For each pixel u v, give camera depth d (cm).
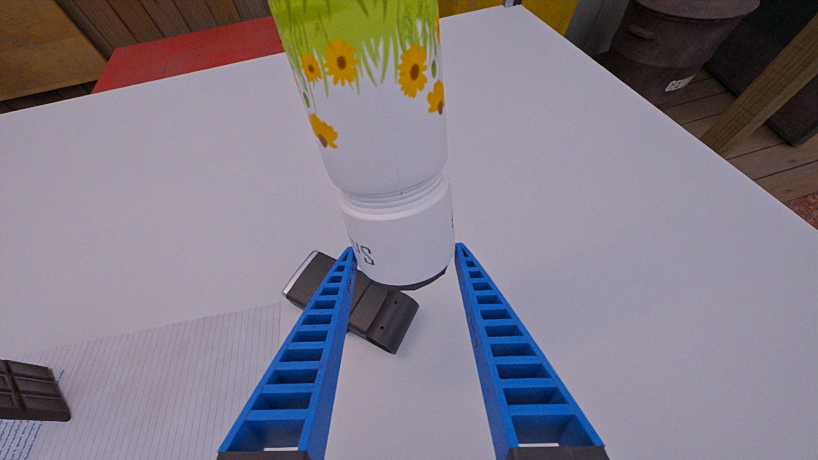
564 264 32.6
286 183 42.7
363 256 16.1
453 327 29.8
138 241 39.0
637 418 24.6
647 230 34.1
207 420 27.0
